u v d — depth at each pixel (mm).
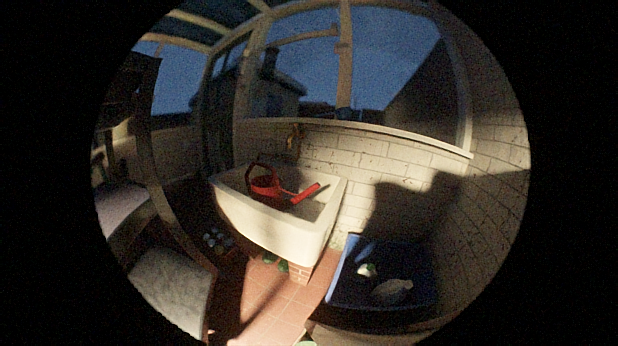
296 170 601
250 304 255
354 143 507
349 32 323
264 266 537
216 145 1008
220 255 512
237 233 466
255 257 581
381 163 483
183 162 1051
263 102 2515
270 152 696
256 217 275
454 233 244
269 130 657
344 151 535
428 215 429
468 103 195
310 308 290
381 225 555
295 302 324
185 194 1010
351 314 231
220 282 325
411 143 405
